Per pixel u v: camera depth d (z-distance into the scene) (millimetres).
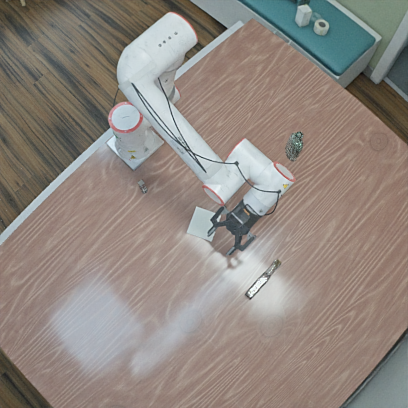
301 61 1776
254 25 1825
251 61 1773
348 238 1578
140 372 1452
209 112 1709
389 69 2565
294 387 1437
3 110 2612
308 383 1440
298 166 1651
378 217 1598
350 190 1626
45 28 2785
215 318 1504
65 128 2571
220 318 1504
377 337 1479
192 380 1446
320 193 1623
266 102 1722
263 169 1228
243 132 1687
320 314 1505
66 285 1532
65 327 1491
